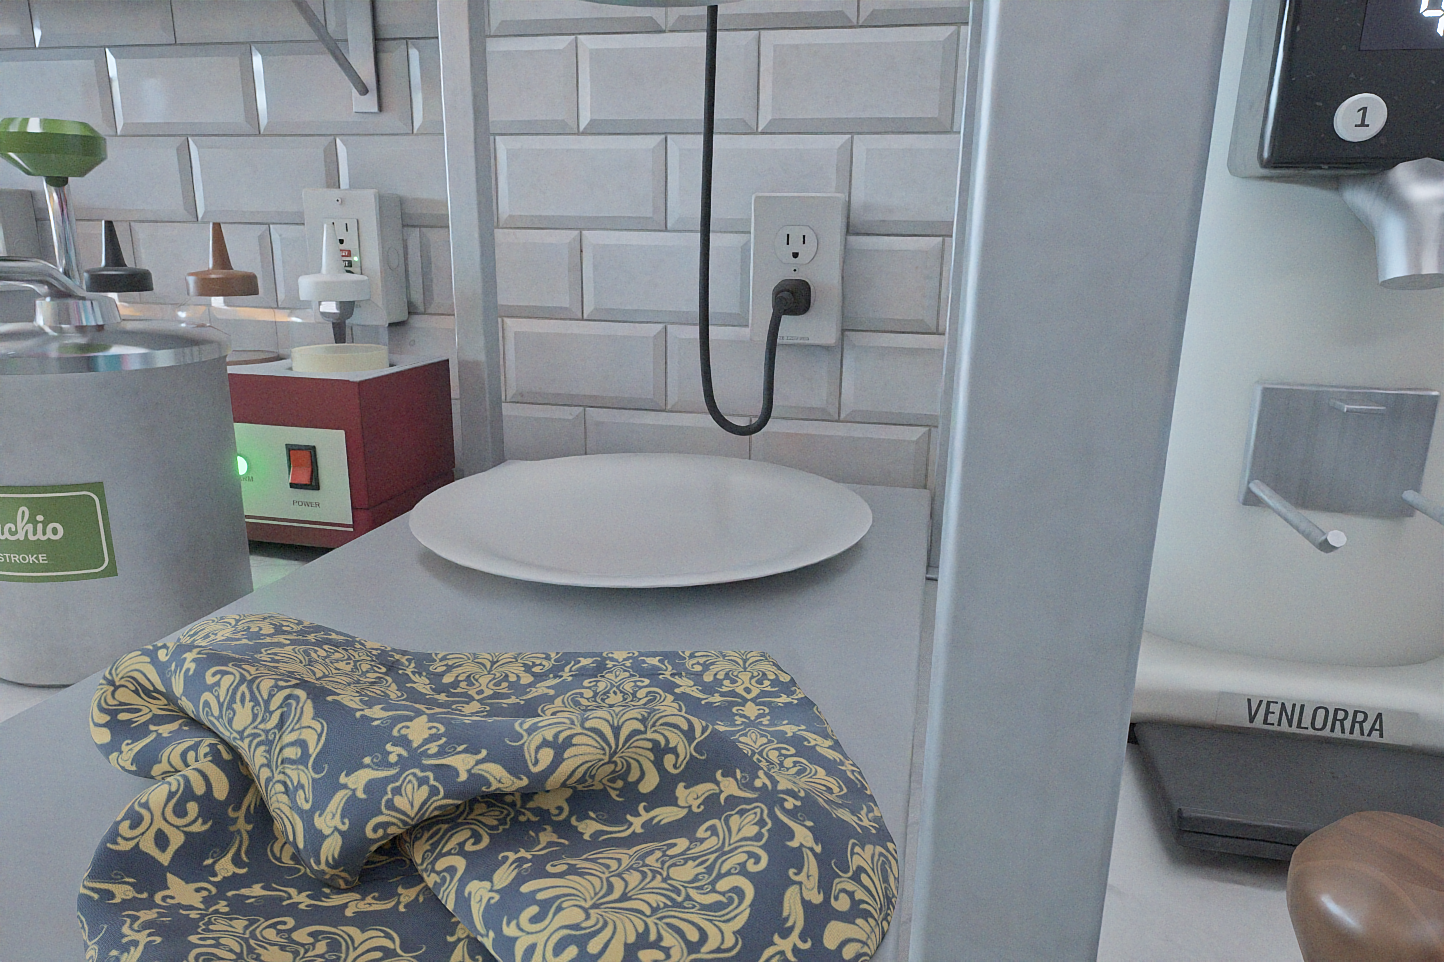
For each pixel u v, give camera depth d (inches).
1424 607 17.48
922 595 19.69
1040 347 4.42
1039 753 4.91
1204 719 17.36
